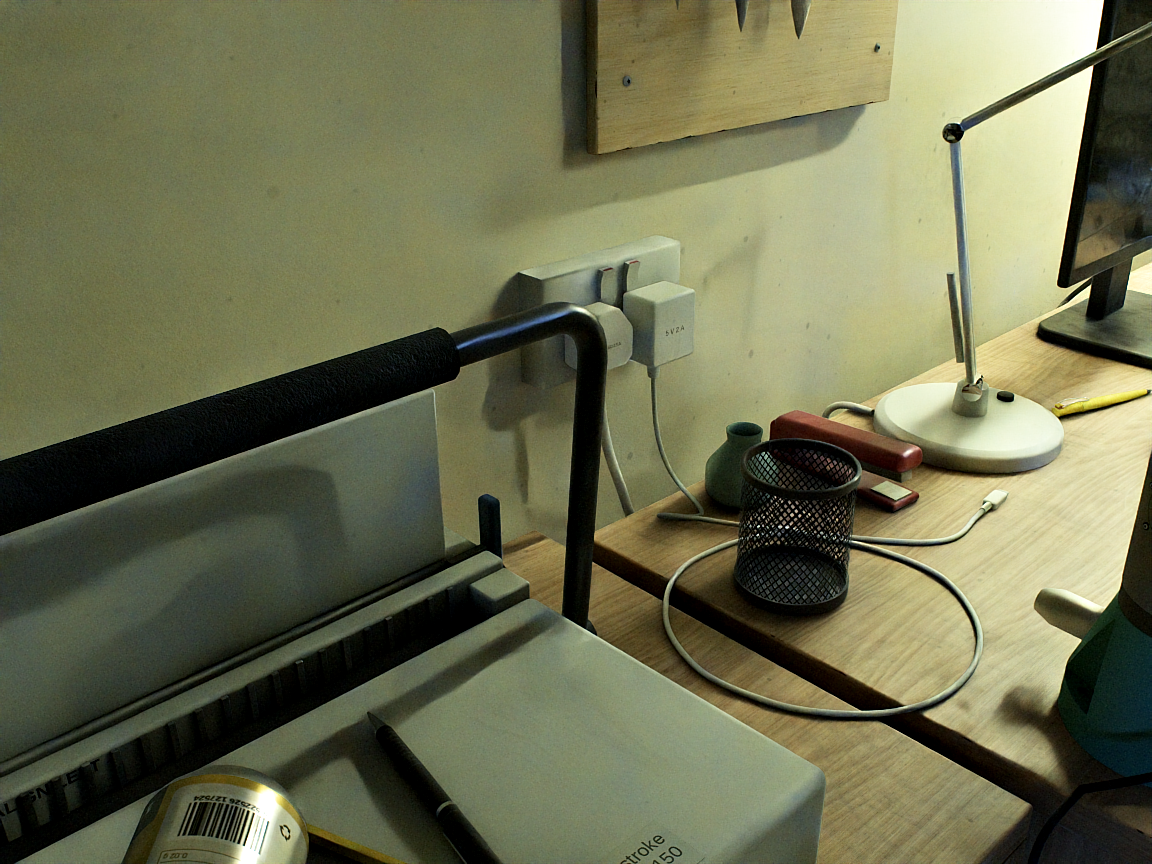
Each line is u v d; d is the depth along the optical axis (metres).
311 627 0.612
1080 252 1.047
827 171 1.036
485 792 0.509
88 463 0.388
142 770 0.536
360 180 0.698
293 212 0.673
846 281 1.116
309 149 0.668
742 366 1.039
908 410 1.035
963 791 0.614
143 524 0.522
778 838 0.502
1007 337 1.265
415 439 0.625
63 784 0.507
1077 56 1.313
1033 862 0.585
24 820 0.498
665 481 1.012
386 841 0.482
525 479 0.886
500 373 0.832
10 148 0.553
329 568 0.609
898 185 1.127
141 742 0.528
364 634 0.609
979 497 0.922
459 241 0.767
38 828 0.502
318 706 0.583
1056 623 0.693
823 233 1.062
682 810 0.498
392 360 0.470
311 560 0.599
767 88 0.914
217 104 0.620
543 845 0.480
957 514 0.897
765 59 0.901
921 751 0.645
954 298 0.989
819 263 1.073
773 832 0.496
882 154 1.090
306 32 0.642
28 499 0.375
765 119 0.924
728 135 0.925
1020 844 0.611
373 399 0.466
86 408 0.622
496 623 0.630
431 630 0.643
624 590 0.801
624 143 0.822
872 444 0.905
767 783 0.513
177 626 0.552
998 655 0.727
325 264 0.700
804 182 1.017
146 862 0.386
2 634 0.489
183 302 0.643
